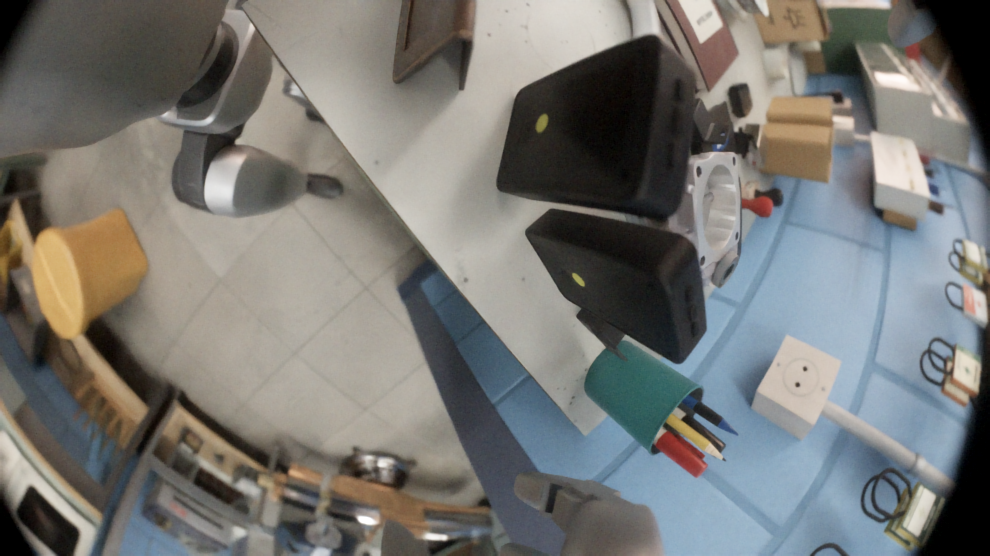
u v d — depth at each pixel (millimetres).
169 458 715
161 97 93
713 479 181
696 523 158
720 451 160
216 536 568
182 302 770
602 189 98
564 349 245
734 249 192
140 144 546
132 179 565
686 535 155
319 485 933
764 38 272
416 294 943
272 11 101
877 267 141
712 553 124
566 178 117
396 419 1239
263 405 991
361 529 838
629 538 61
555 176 125
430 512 1119
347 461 1179
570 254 158
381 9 125
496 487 323
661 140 79
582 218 160
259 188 306
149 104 85
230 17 150
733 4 194
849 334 148
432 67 148
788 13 184
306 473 943
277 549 647
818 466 105
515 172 159
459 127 165
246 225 820
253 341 922
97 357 463
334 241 953
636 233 123
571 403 273
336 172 893
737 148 261
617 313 157
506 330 217
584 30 171
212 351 859
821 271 218
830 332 172
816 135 210
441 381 554
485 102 165
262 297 901
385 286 1063
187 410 845
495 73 162
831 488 79
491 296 204
